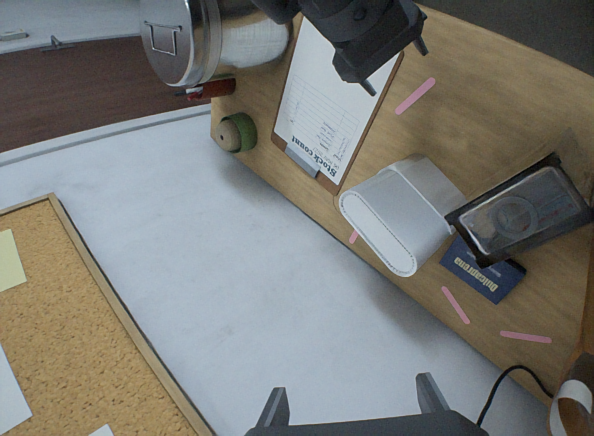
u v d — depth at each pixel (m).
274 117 0.773
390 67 0.532
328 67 0.615
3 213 0.625
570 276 0.454
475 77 0.453
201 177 0.871
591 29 0.884
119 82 1.208
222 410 0.474
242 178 0.903
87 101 1.062
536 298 0.501
